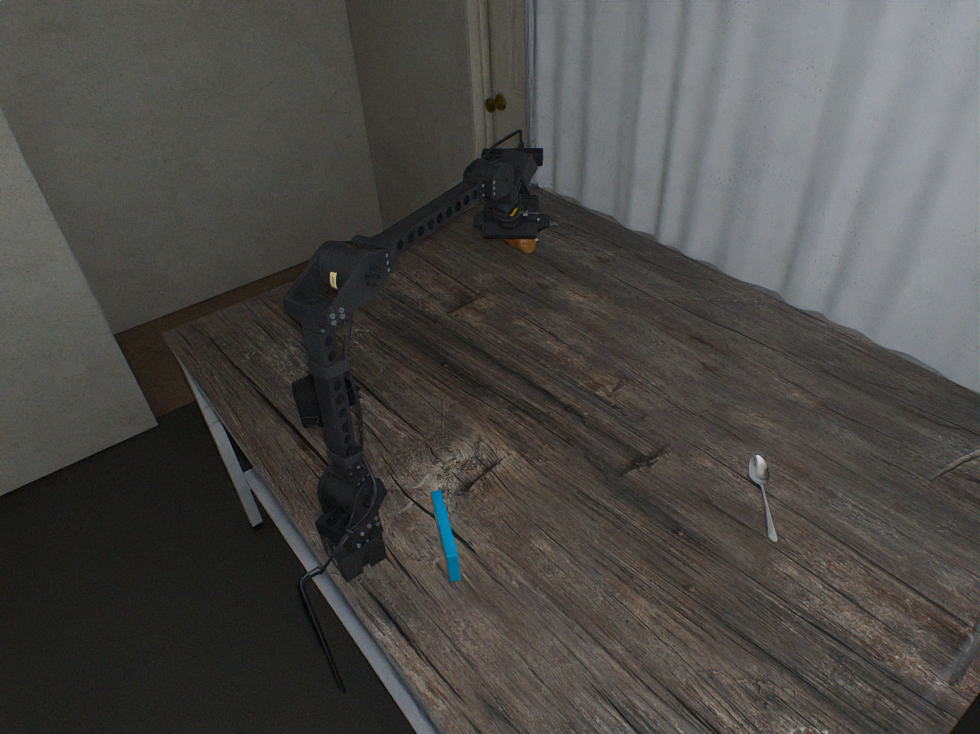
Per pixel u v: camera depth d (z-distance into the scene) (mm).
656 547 1225
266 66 3080
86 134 2789
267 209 3415
